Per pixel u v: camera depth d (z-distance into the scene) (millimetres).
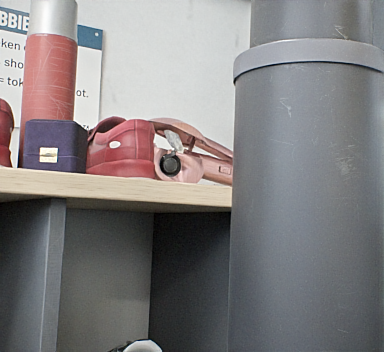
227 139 1177
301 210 369
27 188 561
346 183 371
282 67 384
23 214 695
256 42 418
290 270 367
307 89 376
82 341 965
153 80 1098
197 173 833
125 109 1064
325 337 359
